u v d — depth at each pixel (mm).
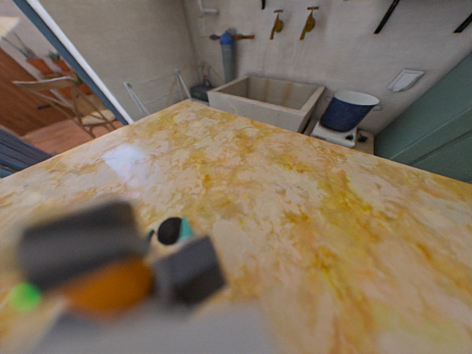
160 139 494
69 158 434
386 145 673
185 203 308
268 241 249
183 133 517
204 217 284
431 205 287
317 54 739
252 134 497
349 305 189
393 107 706
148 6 828
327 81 793
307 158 399
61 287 55
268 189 328
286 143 453
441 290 197
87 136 2033
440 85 547
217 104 826
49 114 2206
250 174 363
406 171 353
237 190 329
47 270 55
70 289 58
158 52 981
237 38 841
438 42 516
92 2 662
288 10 690
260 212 288
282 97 977
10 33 1676
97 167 401
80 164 413
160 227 210
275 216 281
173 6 927
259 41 856
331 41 676
